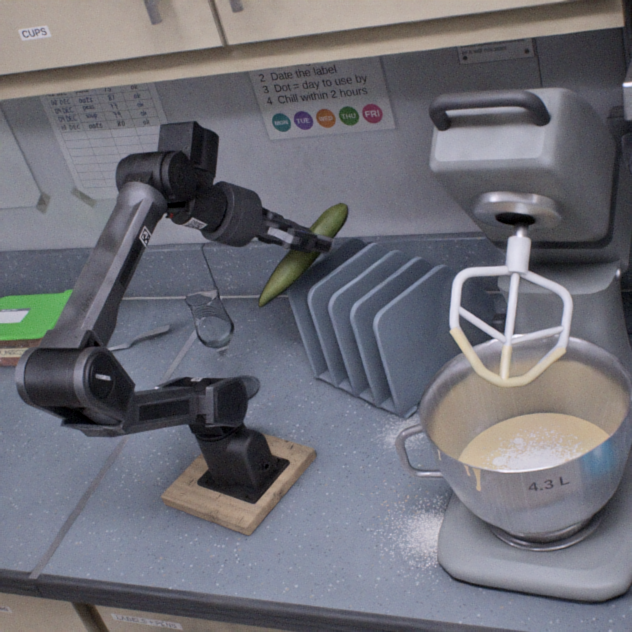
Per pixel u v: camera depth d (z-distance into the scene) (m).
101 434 1.091
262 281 1.726
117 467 1.478
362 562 1.216
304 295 1.449
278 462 1.362
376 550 1.225
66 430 1.583
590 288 1.131
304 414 1.465
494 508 1.047
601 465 1.011
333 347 1.455
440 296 1.377
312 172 1.588
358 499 1.301
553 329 1.028
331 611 1.169
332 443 1.400
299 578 1.221
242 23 1.083
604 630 1.059
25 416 1.642
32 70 1.212
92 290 1.078
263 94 1.530
